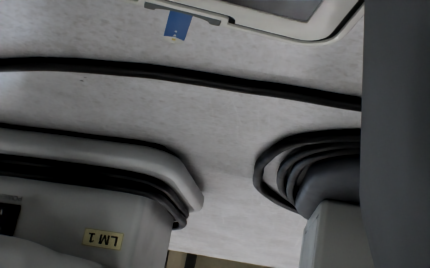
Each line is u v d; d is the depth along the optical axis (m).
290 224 0.671
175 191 0.527
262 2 0.217
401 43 0.080
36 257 0.405
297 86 0.342
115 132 0.474
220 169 0.519
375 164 0.106
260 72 0.333
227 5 0.221
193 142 0.464
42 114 0.463
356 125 0.380
